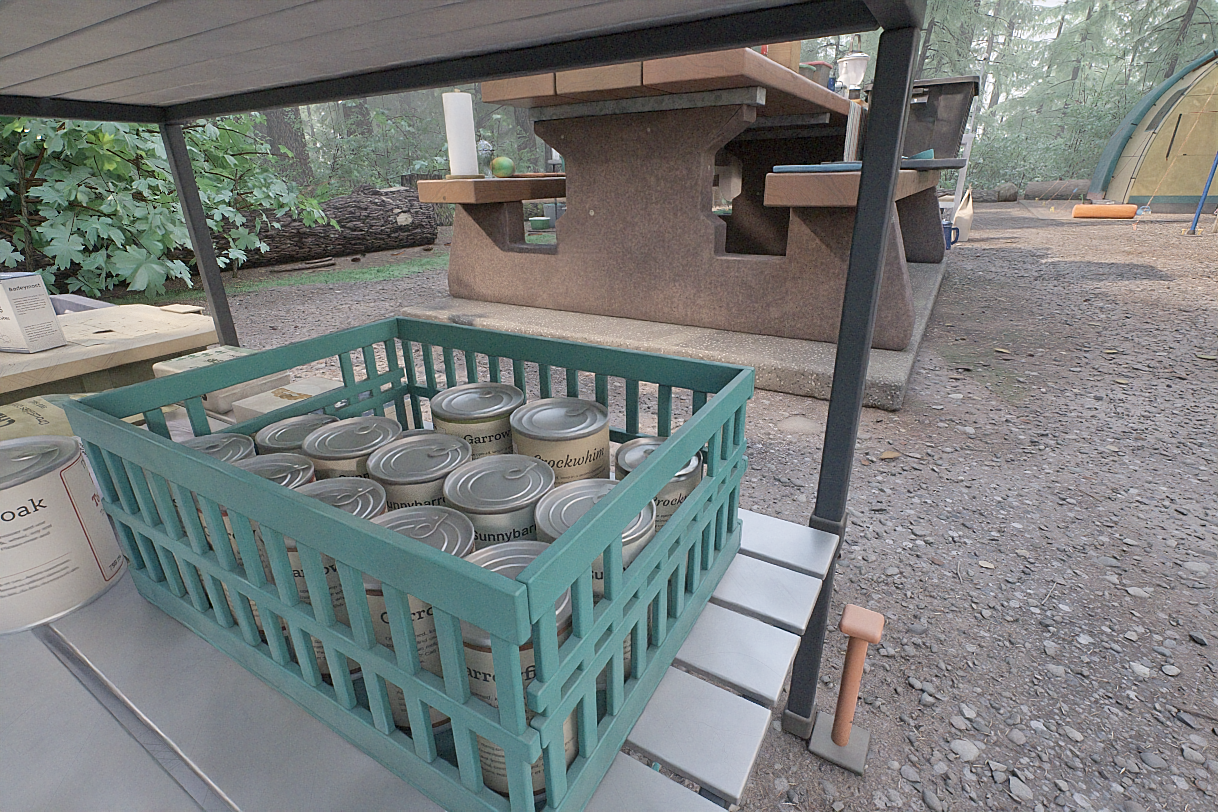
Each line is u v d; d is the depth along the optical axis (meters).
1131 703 0.678
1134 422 1.413
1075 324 2.295
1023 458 1.251
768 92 1.820
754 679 0.376
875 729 0.649
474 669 0.267
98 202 3.131
